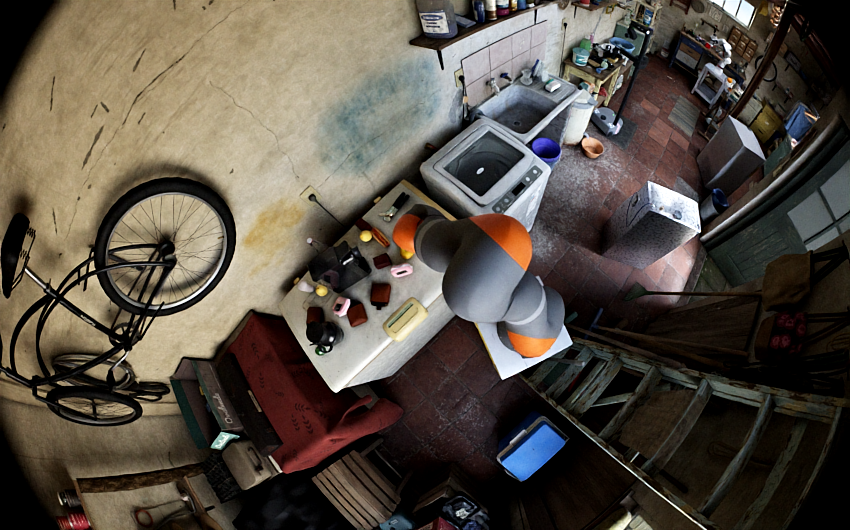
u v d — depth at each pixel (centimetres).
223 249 93.2
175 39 32.5
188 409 101.8
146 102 38.6
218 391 117.5
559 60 182.4
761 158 95.3
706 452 43.6
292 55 67.4
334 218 143.7
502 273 44.3
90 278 45.4
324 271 109.6
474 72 134.0
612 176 214.0
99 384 55.1
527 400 172.8
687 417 47.5
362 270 125.3
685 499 34.9
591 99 176.6
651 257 158.8
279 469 102.6
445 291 49.0
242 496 97.9
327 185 126.7
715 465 34.3
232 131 72.1
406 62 102.6
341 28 70.6
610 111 221.1
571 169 225.8
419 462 171.8
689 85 230.8
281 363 123.6
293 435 108.1
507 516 114.1
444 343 200.9
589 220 206.4
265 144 86.6
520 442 133.2
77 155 24.3
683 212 110.9
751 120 161.4
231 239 92.5
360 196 150.4
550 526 81.5
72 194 27.9
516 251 44.7
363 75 94.4
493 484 153.8
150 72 33.3
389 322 122.1
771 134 131.6
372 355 120.2
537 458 123.4
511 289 47.0
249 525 70.9
